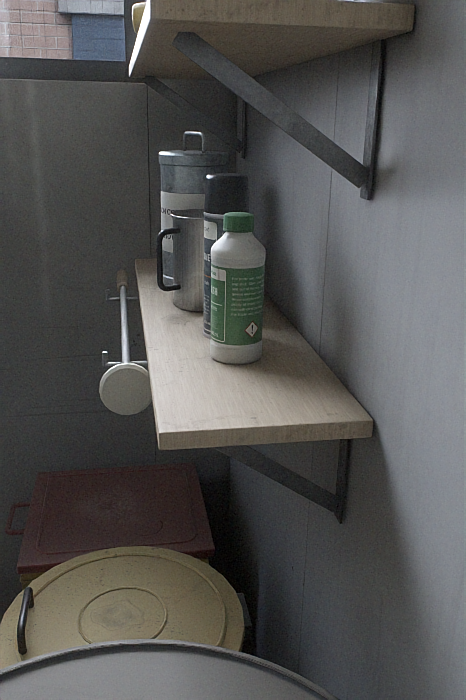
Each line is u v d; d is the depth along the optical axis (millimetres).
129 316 1604
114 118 1448
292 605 1142
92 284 1562
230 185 897
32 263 1522
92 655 717
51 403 1644
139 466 1682
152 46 769
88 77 1444
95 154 1466
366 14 582
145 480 1617
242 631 1043
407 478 650
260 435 706
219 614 1071
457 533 555
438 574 592
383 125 676
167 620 1053
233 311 850
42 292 1548
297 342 970
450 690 578
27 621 1046
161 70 1162
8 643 1006
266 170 1214
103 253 1542
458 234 534
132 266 1564
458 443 547
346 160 701
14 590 1807
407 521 654
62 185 1476
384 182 679
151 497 1546
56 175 1467
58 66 1426
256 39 680
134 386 898
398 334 658
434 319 581
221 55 645
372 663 766
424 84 583
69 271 1543
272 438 709
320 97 879
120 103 1440
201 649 723
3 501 1711
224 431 697
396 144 646
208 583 1142
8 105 1404
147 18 592
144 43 740
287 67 1040
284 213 1094
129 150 1476
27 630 1028
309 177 943
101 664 706
